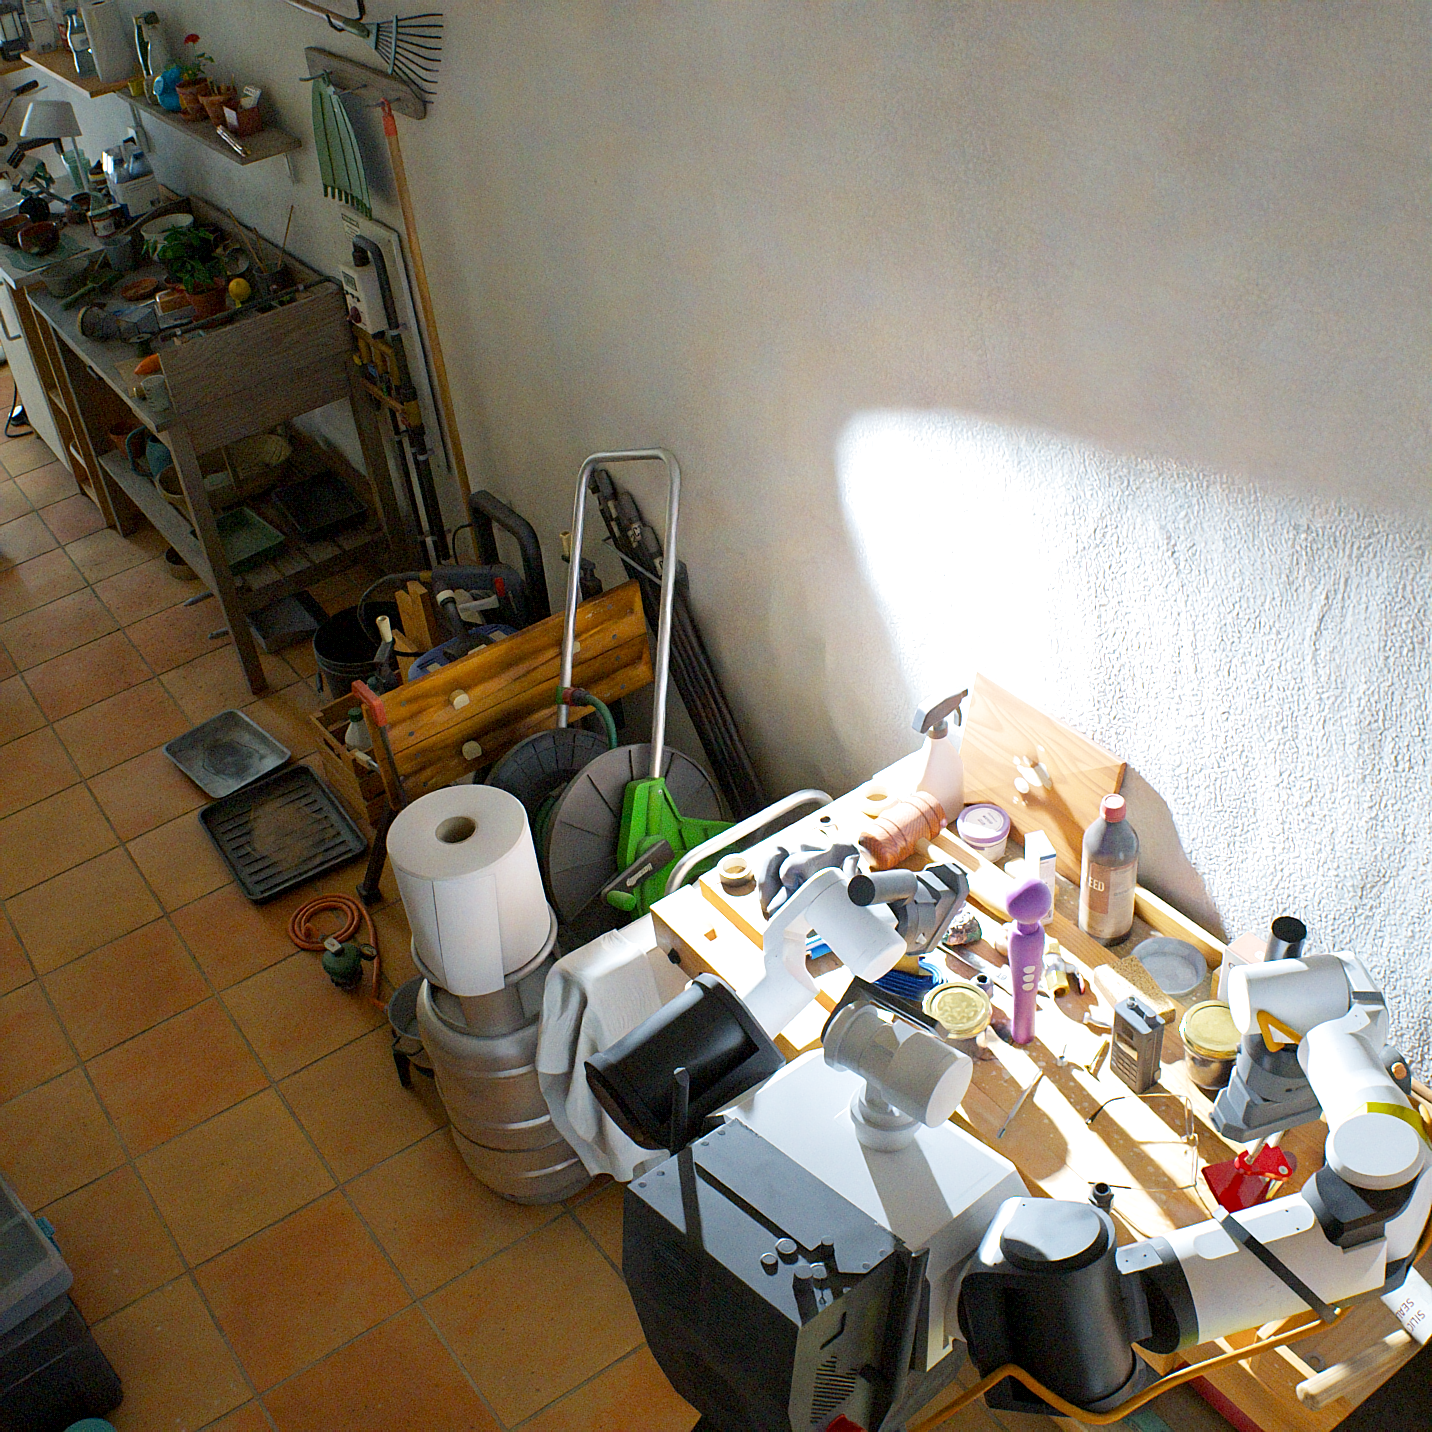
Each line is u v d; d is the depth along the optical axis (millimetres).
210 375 3934
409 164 3499
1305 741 1975
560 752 3114
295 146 3956
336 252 4117
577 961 2495
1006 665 2440
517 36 2857
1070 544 2192
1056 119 1876
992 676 2479
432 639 3847
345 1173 3120
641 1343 2764
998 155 1985
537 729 3296
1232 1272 1224
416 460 4092
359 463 4688
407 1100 3254
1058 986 2162
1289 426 1781
